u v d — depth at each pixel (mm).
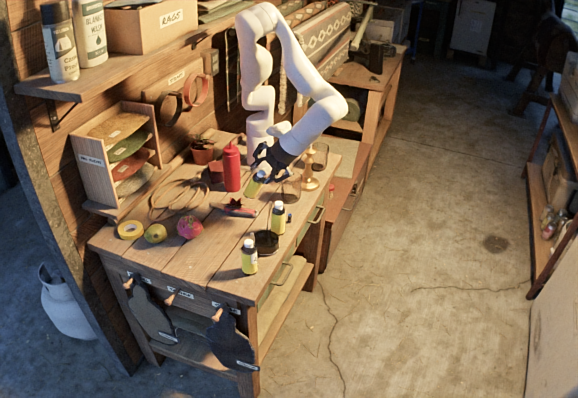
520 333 1999
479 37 5076
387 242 2563
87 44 888
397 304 2183
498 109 4207
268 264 1264
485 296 2218
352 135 2943
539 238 2363
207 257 1276
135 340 1741
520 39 5303
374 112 2650
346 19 1997
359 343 1985
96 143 1084
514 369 1820
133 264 1260
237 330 1265
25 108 931
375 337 2014
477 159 3367
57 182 1119
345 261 2430
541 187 2798
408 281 2314
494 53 5092
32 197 1068
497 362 1863
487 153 3454
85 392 1666
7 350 1779
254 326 1351
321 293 2238
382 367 1872
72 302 1697
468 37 5134
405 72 4861
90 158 1131
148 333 1506
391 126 3735
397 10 3510
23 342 1836
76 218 1235
